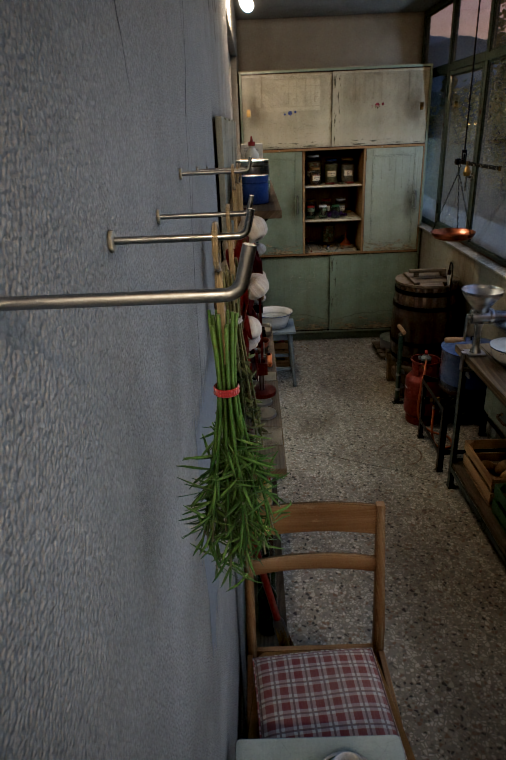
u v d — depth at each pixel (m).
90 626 0.290
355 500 3.000
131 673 0.371
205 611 0.814
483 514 2.608
